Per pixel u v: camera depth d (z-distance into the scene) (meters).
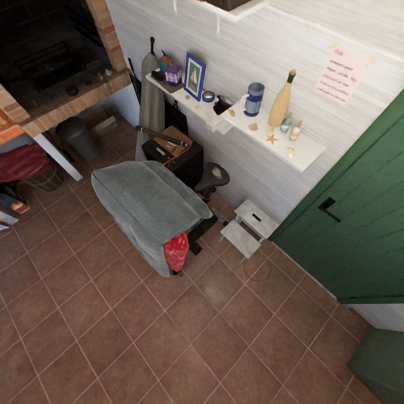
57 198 2.501
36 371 1.754
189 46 1.304
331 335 1.830
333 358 1.757
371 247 1.248
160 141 1.895
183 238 1.089
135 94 2.381
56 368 1.760
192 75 1.338
